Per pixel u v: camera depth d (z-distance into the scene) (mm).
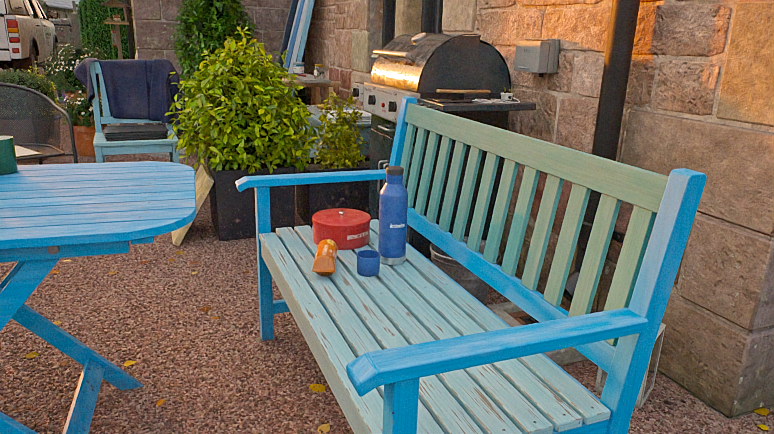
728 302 1793
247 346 2157
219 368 2011
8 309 1224
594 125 2281
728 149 1750
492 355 963
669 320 2013
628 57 1998
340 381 1217
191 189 1504
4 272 2712
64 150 5377
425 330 1426
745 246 1728
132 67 3811
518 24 2683
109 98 3780
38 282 1226
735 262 1762
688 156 1884
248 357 2085
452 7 3228
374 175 2162
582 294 1266
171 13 5709
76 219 1242
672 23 1904
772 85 1613
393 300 1581
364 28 4535
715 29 1765
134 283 2652
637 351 1111
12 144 1588
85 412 1590
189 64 5444
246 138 3165
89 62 3681
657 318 1105
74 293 2524
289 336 2240
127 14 10491
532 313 1409
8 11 9157
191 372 1976
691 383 1949
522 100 2700
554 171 1368
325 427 1723
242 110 2972
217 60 3180
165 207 1346
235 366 2027
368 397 1154
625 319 1086
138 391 1864
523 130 2712
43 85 4779
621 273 1171
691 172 1041
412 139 2109
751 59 1663
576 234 1303
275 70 3175
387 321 1464
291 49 5696
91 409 1620
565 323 1061
